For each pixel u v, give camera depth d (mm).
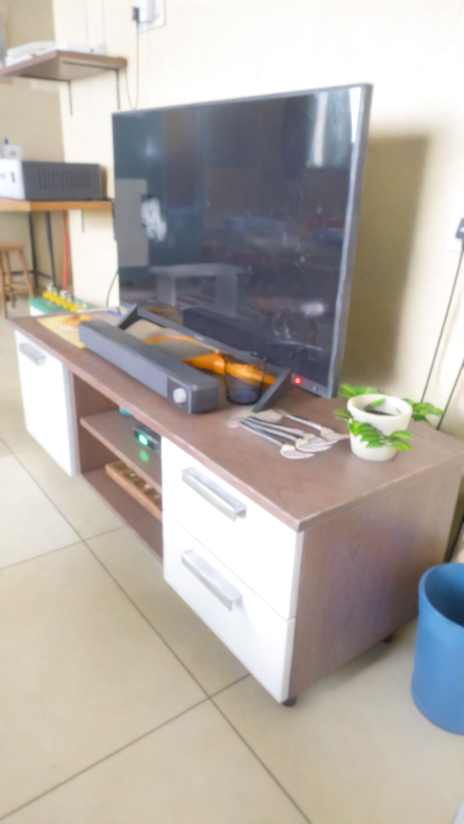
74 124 2261
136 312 1641
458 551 1203
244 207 1164
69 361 1401
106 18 1898
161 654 1181
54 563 1438
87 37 1923
